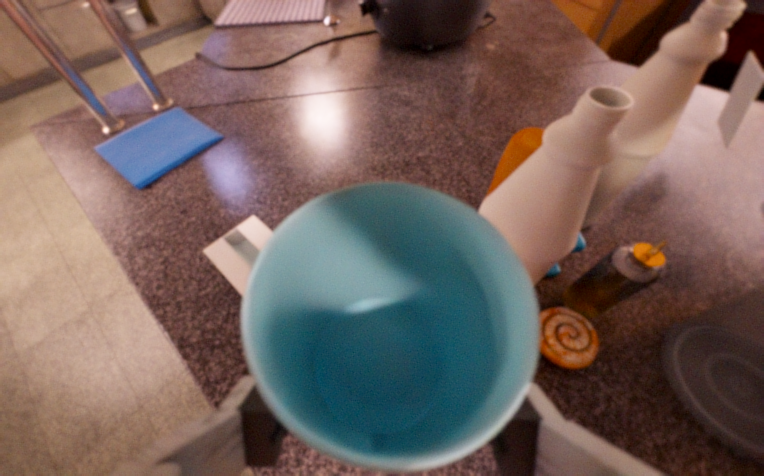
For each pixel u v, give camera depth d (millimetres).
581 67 687
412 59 741
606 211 450
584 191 209
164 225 469
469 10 650
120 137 591
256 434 79
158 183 524
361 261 126
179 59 2771
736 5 244
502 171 313
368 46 790
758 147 515
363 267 131
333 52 779
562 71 681
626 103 176
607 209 452
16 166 1982
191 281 410
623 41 1758
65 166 560
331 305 144
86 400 1157
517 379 62
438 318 140
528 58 721
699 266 393
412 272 129
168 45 2953
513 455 76
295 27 879
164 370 1209
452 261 104
